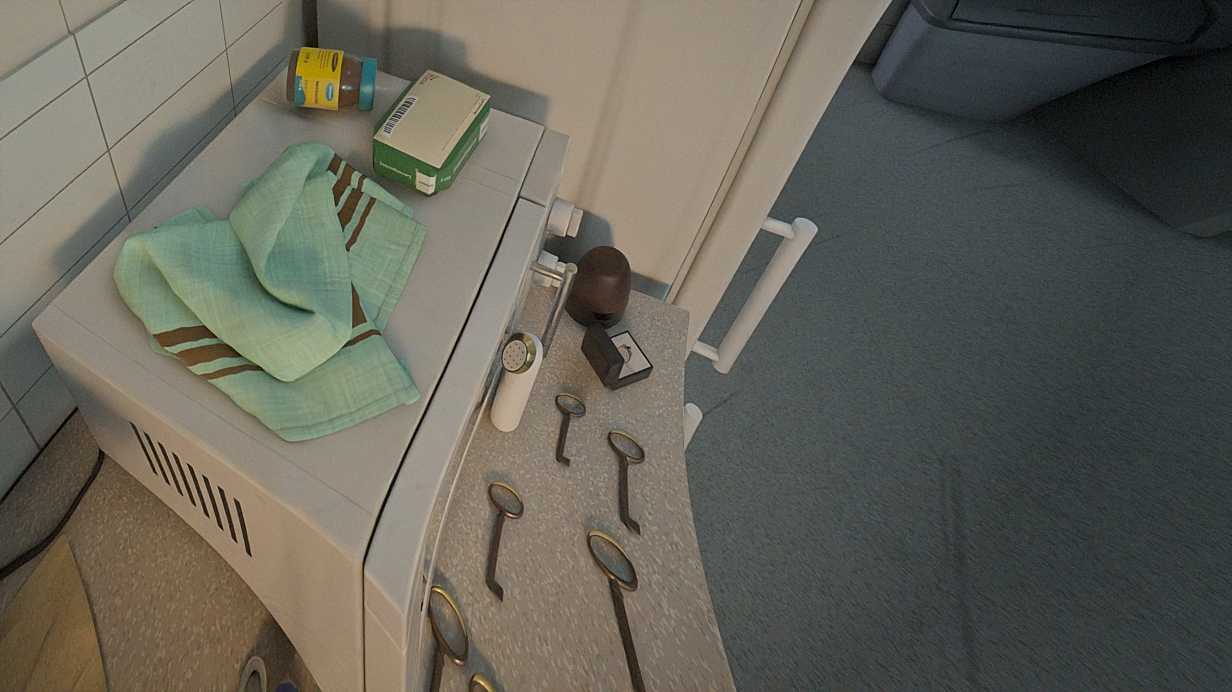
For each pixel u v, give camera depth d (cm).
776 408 152.4
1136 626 143.4
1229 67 211.6
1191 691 140.4
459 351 50.4
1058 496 153.0
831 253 186.3
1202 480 161.8
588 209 86.5
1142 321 184.4
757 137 69.4
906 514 144.0
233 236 58.0
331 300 51.9
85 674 56.8
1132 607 144.9
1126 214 209.2
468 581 58.5
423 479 42.3
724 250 78.2
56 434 70.3
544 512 62.1
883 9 57.2
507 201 63.0
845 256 185.7
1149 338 181.4
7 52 53.0
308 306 49.7
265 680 55.2
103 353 50.4
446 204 62.8
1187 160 209.2
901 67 236.1
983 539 144.9
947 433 155.7
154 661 56.6
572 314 79.1
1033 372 169.4
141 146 70.8
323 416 46.0
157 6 67.2
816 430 150.5
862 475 146.5
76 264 66.0
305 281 53.9
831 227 193.7
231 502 48.1
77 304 54.3
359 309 52.5
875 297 176.6
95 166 65.1
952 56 226.7
